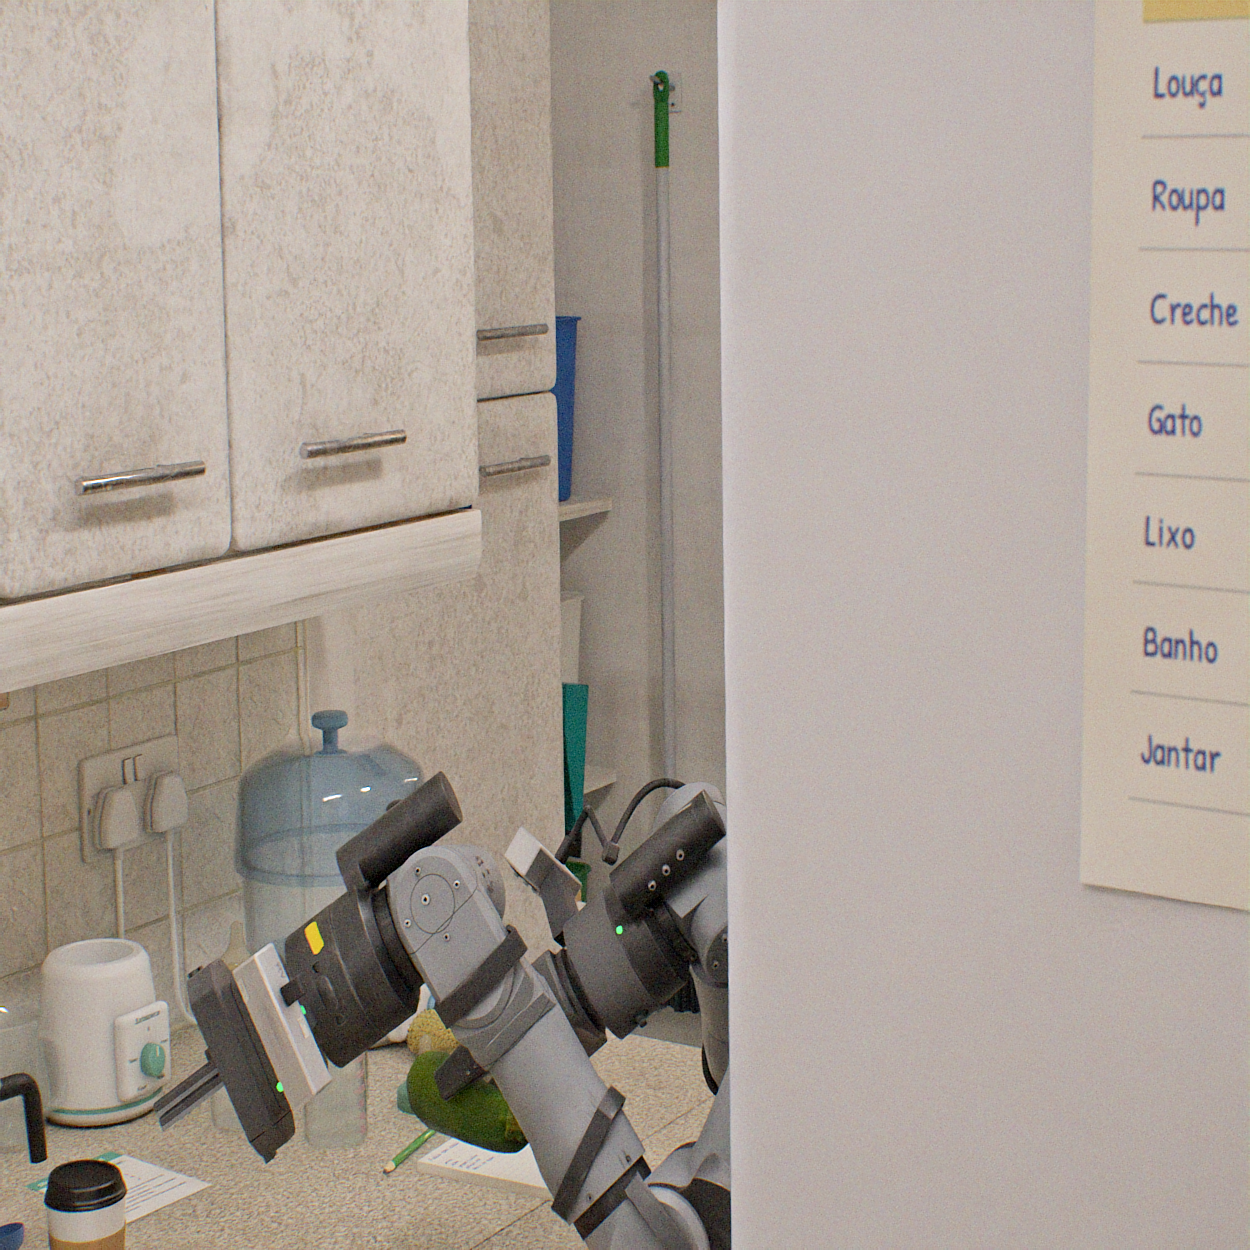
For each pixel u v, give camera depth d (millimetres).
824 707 613
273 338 2329
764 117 606
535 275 3407
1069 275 565
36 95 2060
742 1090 638
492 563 3349
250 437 2307
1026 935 587
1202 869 560
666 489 3964
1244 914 556
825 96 596
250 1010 1731
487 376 3321
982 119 573
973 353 580
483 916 1754
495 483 3347
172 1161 2318
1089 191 560
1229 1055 561
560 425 3985
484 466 3279
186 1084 1825
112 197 2141
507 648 3388
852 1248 623
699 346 3963
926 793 599
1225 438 547
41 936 2513
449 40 2543
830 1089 622
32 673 2097
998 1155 597
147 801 2617
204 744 2709
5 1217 2198
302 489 2374
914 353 589
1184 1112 569
